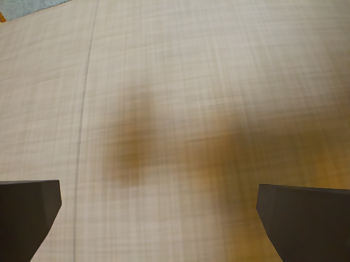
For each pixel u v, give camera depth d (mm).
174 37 236
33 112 222
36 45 262
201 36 232
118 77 224
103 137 201
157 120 201
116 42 244
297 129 183
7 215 61
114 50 239
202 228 164
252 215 163
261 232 157
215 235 161
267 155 178
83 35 256
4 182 64
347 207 52
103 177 187
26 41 269
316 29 221
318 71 201
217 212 167
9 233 61
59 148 203
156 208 173
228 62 216
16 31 283
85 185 186
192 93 207
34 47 262
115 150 195
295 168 171
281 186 82
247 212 164
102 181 186
